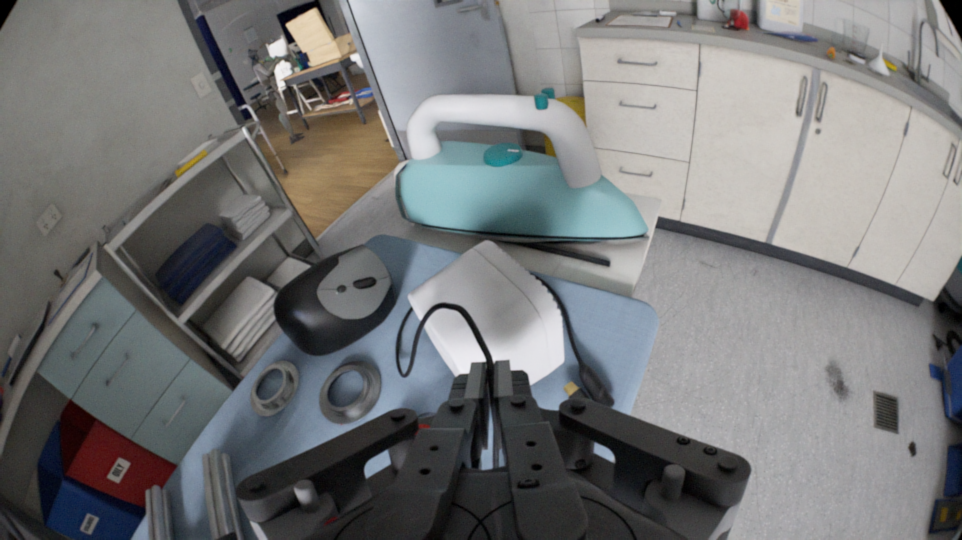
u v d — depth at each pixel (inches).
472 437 3.89
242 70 329.41
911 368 27.18
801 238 41.23
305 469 3.07
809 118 29.73
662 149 46.48
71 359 24.72
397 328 12.36
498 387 4.85
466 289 8.20
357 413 10.25
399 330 12.10
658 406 39.46
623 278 12.39
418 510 2.19
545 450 2.94
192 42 41.65
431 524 2.05
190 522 8.23
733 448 33.00
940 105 16.59
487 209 14.10
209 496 8.13
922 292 28.46
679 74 37.09
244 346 52.72
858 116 24.56
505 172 13.21
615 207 12.31
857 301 38.30
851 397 30.22
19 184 21.72
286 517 2.69
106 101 32.45
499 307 7.62
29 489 20.56
